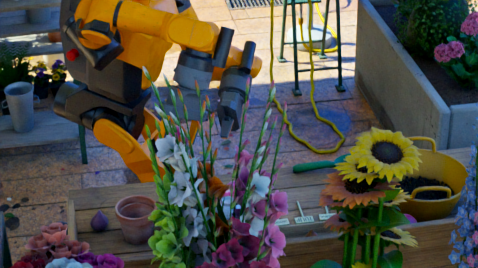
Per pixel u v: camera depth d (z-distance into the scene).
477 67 3.848
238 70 2.668
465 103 3.824
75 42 2.542
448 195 2.436
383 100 4.456
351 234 2.037
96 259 2.004
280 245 1.987
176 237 1.919
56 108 2.953
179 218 1.919
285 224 2.521
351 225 2.007
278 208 1.936
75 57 2.742
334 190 1.950
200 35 2.179
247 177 1.970
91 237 2.489
